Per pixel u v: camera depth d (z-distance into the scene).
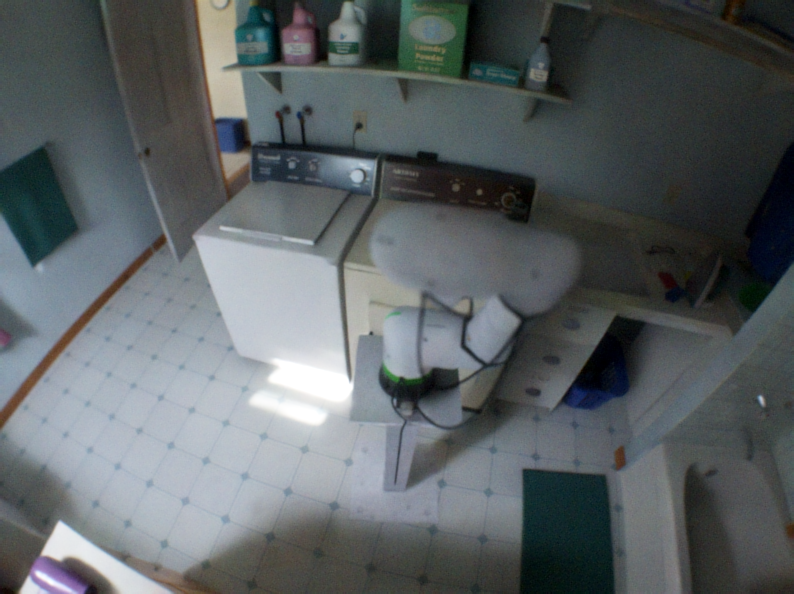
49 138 1.592
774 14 0.909
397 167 1.659
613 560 1.354
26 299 1.650
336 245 1.450
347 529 1.466
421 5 1.121
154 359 2.023
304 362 1.917
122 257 2.429
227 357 2.097
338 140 1.822
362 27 1.228
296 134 1.841
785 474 1.183
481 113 1.583
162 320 2.255
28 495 1.266
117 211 2.290
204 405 1.847
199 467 1.590
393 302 1.469
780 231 1.260
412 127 1.700
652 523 1.265
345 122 1.748
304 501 1.542
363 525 1.485
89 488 1.389
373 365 1.049
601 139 1.518
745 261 1.659
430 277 0.482
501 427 1.890
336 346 1.751
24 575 0.914
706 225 1.626
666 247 1.634
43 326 1.796
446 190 1.660
